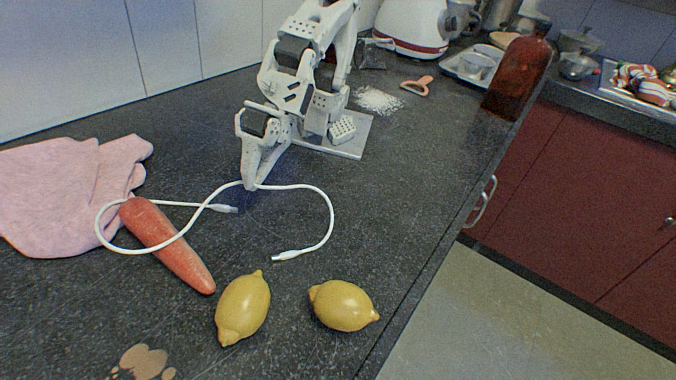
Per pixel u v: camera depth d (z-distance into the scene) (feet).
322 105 1.710
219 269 1.265
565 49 4.241
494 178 2.952
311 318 1.178
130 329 1.057
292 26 1.268
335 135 1.939
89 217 1.186
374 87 2.711
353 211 1.610
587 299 4.565
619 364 4.254
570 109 3.636
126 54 1.851
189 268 1.150
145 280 1.187
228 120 2.027
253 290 1.053
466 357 4.020
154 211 1.258
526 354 4.165
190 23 2.072
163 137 1.807
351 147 1.962
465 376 3.850
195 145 1.799
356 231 1.517
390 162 1.961
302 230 1.472
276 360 1.057
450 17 3.148
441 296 4.610
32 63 1.532
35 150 1.513
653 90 3.393
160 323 1.085
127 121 1.864
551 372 4.041
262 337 1.103
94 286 1.142
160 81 2.092
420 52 3.227
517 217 4.576
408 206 1.698
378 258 1.422
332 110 1.727
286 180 1.702
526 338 4.330
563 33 4.223
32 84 1.569
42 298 1.085
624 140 3.494
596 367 4.176
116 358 0.990
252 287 1.059
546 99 3.664
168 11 1.927
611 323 4.610
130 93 1.973
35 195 1.287
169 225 1.246
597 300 4.504
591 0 4.501
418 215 1.659
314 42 1.251
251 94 2.311
